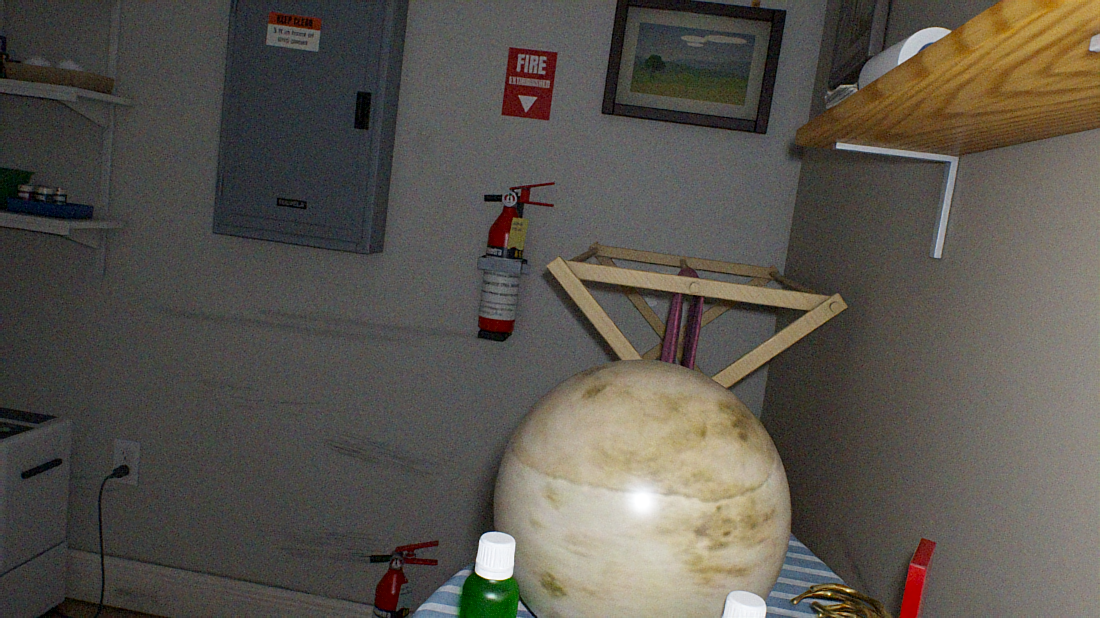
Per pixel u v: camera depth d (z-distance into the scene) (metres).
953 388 0.771
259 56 1.862
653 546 0.481
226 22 1.979
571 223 1.922
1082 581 0.516
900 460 0.892
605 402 0.524
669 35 1.844
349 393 2.034
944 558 0.736
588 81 1.884
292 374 2.048
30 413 2.063
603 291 1.928
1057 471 0.565
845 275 1.268
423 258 1.975
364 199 1.867
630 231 1.906
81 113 1.934
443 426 2.011
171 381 2.092
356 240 1.879
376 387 2.023
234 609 2.118
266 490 2.089
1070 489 0.545
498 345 1.973
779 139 1.843
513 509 0.528
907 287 0.953
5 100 2.072
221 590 2.120
